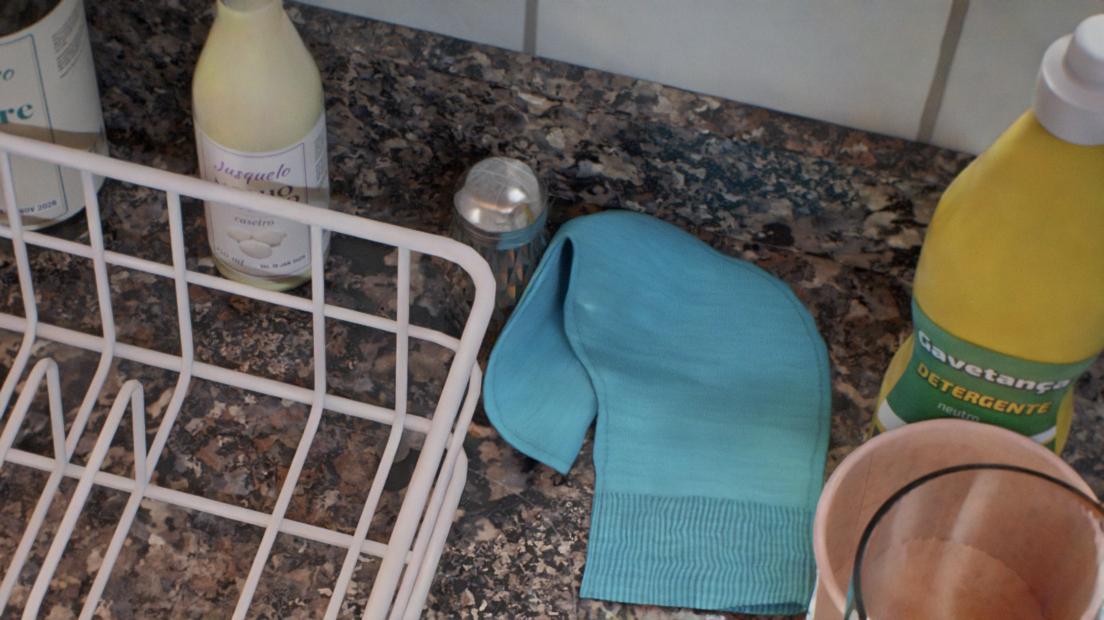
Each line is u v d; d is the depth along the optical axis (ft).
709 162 2.960
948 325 2.545
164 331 2.992
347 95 3.050
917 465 2.705
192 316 3.004
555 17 2.913
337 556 2.830
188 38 3.045
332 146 3.146
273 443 2.910
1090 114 2.257
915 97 2.853
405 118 3.055
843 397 2.952
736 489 2.870
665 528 2.845
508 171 2.805
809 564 2.813
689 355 2.970
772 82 2.901
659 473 2.883
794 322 3.000
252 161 2.782
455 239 2.897
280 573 2.818
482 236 2.811
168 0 3.010
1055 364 2.536
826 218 2.986
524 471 2.893
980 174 2.421
